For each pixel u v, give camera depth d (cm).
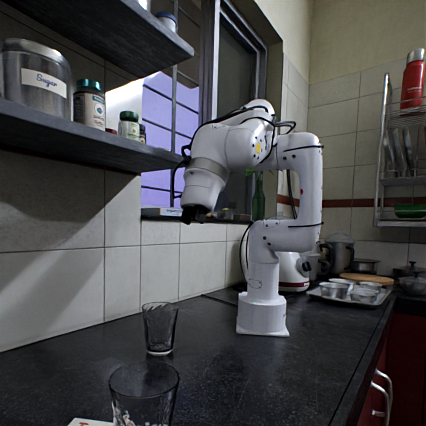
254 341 68.7
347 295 118.4
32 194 62.2
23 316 62.4
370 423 86.1
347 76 180.3
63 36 65.4
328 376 53.3
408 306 117.6
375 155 172.8
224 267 124.8
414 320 118.3
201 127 52.4
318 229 68.1
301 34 179.1
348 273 151.2
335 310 96.6
